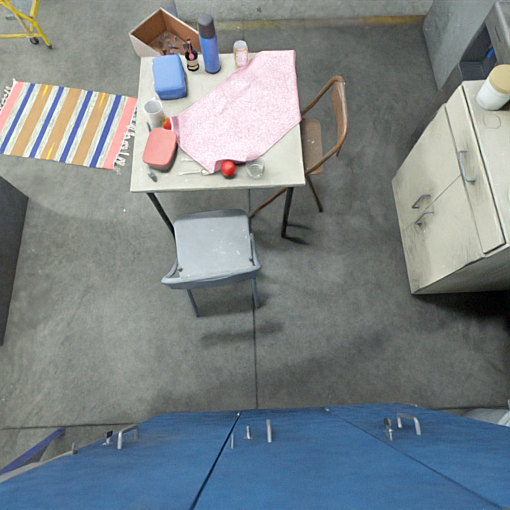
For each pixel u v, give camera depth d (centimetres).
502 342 205.7
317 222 229.2
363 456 77.0
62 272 219.5
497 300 213.3
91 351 204.9
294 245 224.4
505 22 151.9
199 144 160.4
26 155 245.1
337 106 174.7
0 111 257.2
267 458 79.3
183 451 90.4
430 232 182.4
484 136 143.2
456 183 156.8
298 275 218.5
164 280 139.6
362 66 268.7
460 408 194.9
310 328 208.6
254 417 153.8
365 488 56.5
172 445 98.9
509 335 206.9
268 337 207.1
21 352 204.9
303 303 213.2
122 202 234.1
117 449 96.3
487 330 207.8
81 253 223.3
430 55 268.9
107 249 224.1
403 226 215.5
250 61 172.9
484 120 145.6
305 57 271.5
